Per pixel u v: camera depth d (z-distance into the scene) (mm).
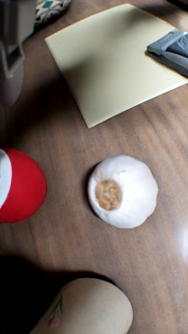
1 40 58
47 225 164
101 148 169
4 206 114
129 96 175
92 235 147
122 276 127
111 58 202
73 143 181
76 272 141
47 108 210
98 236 145
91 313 79
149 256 126
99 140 172
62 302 91
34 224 169
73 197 163
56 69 231
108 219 119
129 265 129
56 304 90
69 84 210
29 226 170
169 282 113
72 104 198
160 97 163
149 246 129
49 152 188
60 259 149
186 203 129
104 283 115
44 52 262
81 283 115
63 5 259
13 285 155
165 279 115
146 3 231
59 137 189
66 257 148
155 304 110
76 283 117
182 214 127
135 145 158
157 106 162
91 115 184
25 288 150
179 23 188
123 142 163
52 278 145
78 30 254
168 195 136
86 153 172
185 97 154
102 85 192
